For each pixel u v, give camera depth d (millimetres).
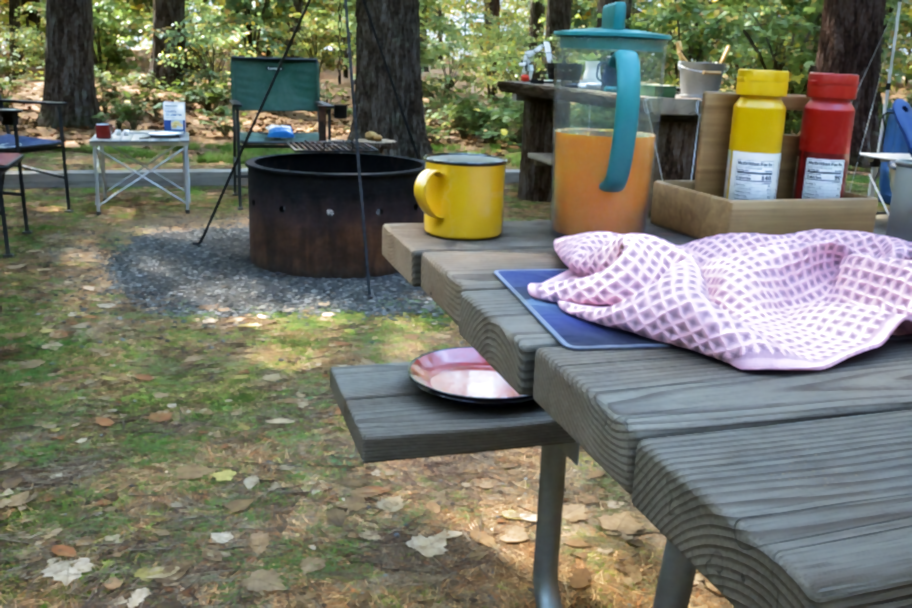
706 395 504
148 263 3887
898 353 591
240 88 5598
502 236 930
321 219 3692
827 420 473
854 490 394
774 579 339
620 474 468
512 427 1231
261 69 5642
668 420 466
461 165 880
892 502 384
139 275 3678
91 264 3850
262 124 10904
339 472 2027
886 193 5944
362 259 3766
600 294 646
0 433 2147
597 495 1962
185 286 3534
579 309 633
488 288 727
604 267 689
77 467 1990
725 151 962
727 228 906
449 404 1294
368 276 3498
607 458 482
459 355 1445
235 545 1708
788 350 554
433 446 1202
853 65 8651
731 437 448
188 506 1845
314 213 3688
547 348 576
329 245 3721
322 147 4140
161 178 6059
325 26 22361
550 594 1468
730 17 10556
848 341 590
